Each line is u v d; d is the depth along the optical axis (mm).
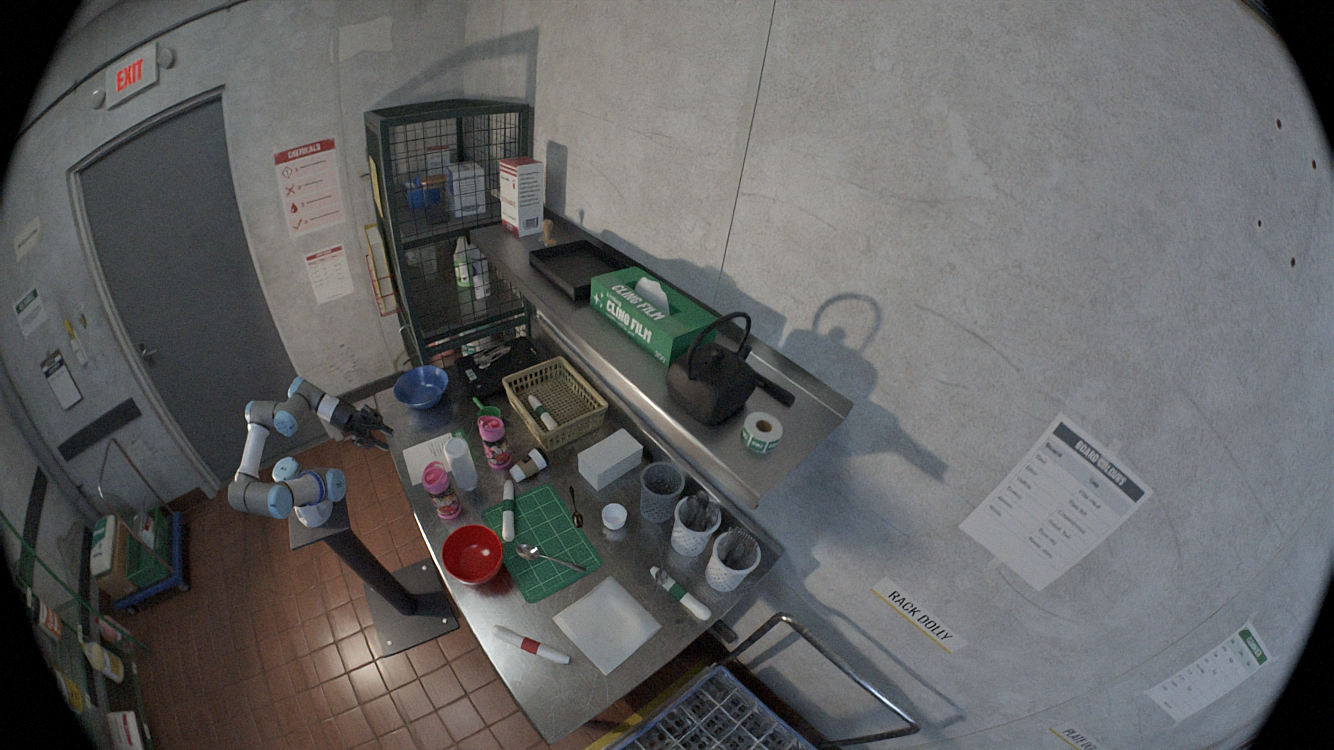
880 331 597
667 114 755
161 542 894
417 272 1667
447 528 928
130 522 766
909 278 531
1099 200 287
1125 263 283
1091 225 306
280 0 677
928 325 532
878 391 633
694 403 633
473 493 1028
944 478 577
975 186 410
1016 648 500
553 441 1172
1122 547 331
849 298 620
